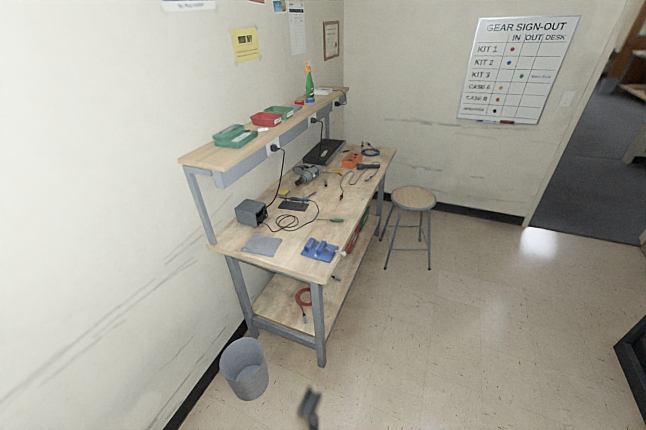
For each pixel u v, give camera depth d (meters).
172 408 1.454
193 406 1.593
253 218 1.452
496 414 1.512
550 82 2.127
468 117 2.469
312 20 1.963
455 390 1.615
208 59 1.222
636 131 4.754
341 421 1.511
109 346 1.069
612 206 3.023
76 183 0.864
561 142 2.302
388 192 3.206
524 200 2.671
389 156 2.171
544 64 2.085
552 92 2.163
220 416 1.551
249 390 1.526
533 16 1.970
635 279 2.216
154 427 1.365
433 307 2.072
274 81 1.697
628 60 6.563
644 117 5.316
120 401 1.161
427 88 2.484
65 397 0.960
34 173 0.769
